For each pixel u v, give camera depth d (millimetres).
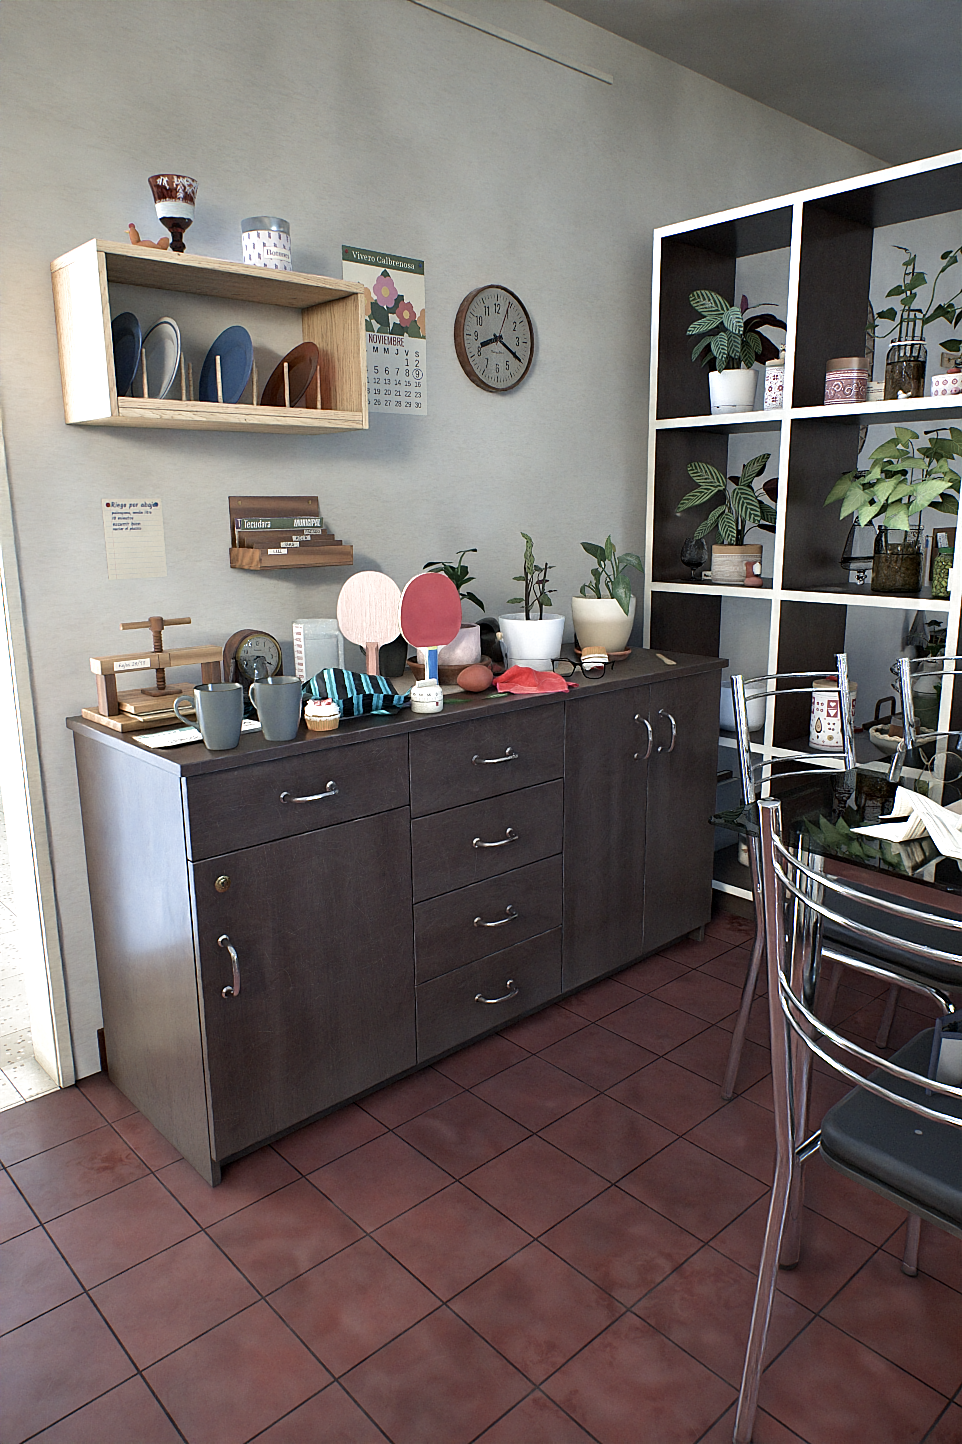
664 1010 2374
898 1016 2334
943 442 2434
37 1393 1360
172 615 2091
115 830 1855
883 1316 1475
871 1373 1378
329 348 2123
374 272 2290
